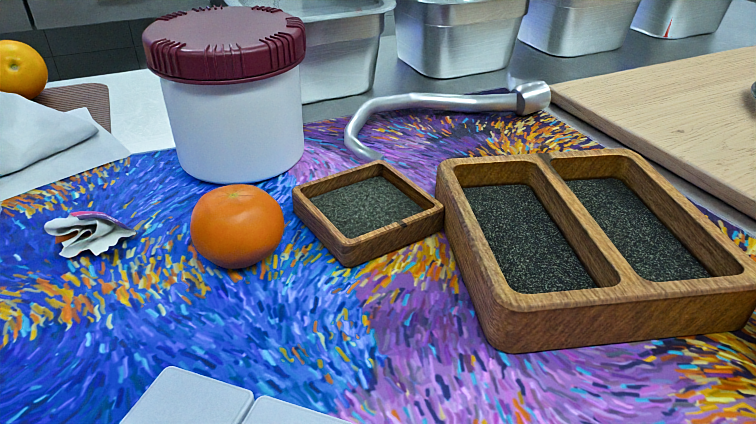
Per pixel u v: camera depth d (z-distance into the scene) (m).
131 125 0.575
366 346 0.331
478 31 0.660
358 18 0.583
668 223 0.403
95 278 0.379
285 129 0.469
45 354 0.324
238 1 0.606
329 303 0.361
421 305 0.360
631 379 0.313
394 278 0.381
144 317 0.349
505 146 0.540
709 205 0.461
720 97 0.603
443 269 0.390
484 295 0.330
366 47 0.609
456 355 0.326
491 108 0.587
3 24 1.419
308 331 0.341
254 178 0.472
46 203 0.452
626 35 0.781
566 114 0.606
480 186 0.450
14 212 0.442
